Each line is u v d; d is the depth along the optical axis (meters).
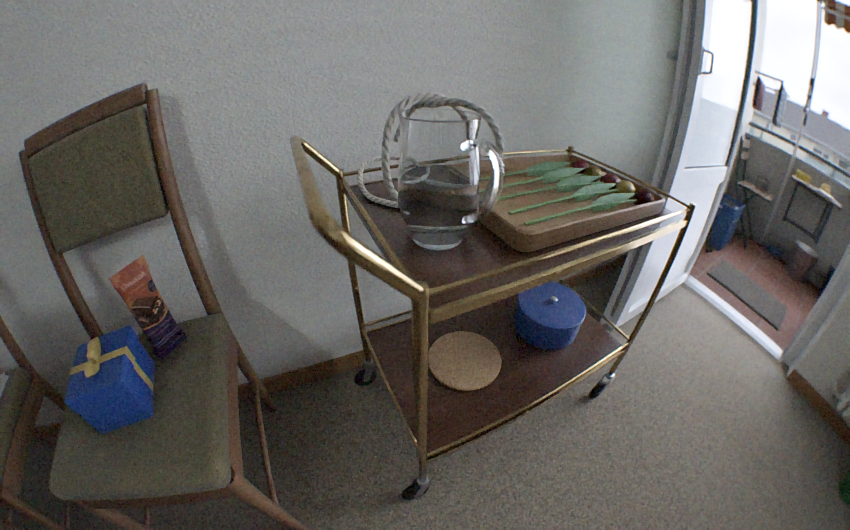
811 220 1.362
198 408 0.399
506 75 0.730
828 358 0.619
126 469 0.280
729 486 0.570
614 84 0.893
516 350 0.823
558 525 0.615
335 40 0.530
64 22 0.211
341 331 0.954
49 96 0.269
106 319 0.563
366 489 0.715
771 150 1.582
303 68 0.536
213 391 0.433
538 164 0.684
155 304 0.433
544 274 0.392
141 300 0.405
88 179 0.357
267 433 0.822
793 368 0.806
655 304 1.312
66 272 0.395
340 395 0.960
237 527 0.568
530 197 0.586
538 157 0.740
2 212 0.279
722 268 1.554
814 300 1.245
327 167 0.584
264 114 0.551
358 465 0.771
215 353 0.498
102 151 0.355
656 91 1.003
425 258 0.422
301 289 0.813
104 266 0.509
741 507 0.496
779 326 1.089
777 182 1.609
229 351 0.582
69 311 0.488
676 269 1.282
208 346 0.506
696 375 0.955
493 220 0.466
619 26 0.765
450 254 0.430
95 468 0.258
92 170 0.356
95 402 0.286
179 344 0.501
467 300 0.352
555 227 0.431
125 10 0.286
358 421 0.888
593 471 0.729
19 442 0.245
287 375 0.935
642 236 0.486
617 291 1.091
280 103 0.555
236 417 0.495
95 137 0.336
